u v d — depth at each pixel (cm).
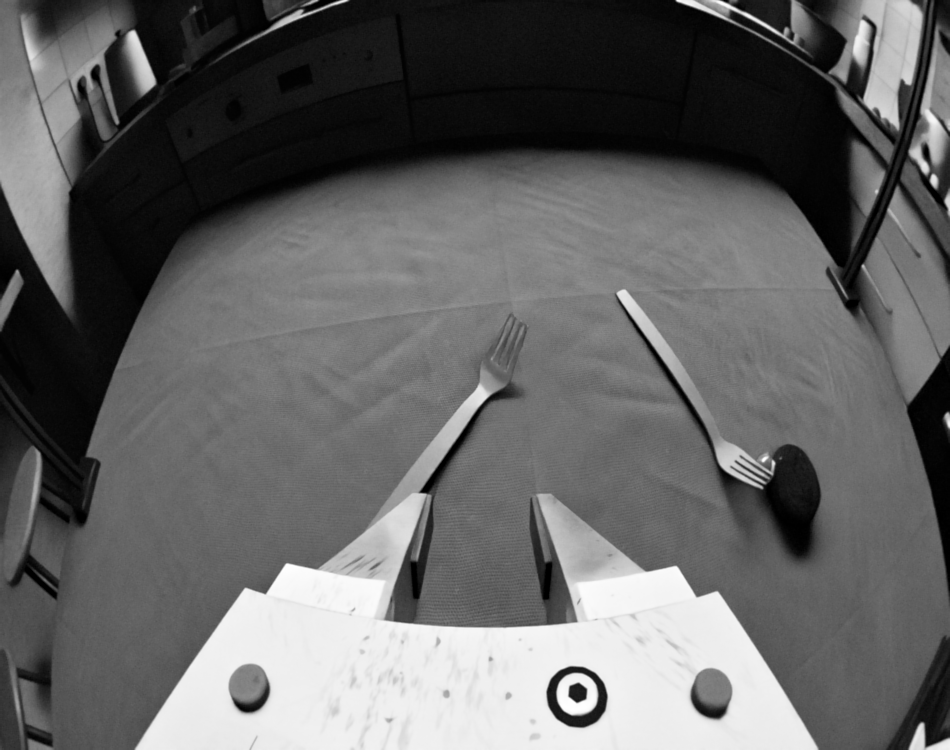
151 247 70.2
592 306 32.2
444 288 34.7
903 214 27.8
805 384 25.6
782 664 14.6
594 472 24.3
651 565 20.5
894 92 32.8
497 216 40.2
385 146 64.5
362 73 54.2
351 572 7.3
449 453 26.0
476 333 31.5
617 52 51.9
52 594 34.6
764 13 70.4
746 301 31.6
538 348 30.2
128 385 32.4
